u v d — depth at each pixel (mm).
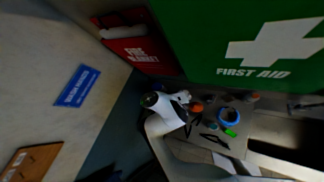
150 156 1333
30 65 327
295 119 712
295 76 216
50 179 449
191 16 139
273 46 155
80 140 519
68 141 473
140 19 293
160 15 148
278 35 137
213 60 227
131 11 274
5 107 306
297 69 194
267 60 188
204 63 248
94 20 339
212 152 1345
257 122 777
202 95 800
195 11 131
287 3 102
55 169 456
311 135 664
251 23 130
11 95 310
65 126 449
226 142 645
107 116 621
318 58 158
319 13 104
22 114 338
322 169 537
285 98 607
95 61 488
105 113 604
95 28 394
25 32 304
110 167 751
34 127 368
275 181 555
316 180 482
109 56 540
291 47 150
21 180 361
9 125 321
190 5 125
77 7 314
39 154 385
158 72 582
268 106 641
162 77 806
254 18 123
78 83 445
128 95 727
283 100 628
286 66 193
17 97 321
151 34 302
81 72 445
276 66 199
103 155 668
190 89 851
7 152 330
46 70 359
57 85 393
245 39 155
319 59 160
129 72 683
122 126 753
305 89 260
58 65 382
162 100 315
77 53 422
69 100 432
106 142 663
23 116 340
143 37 311
